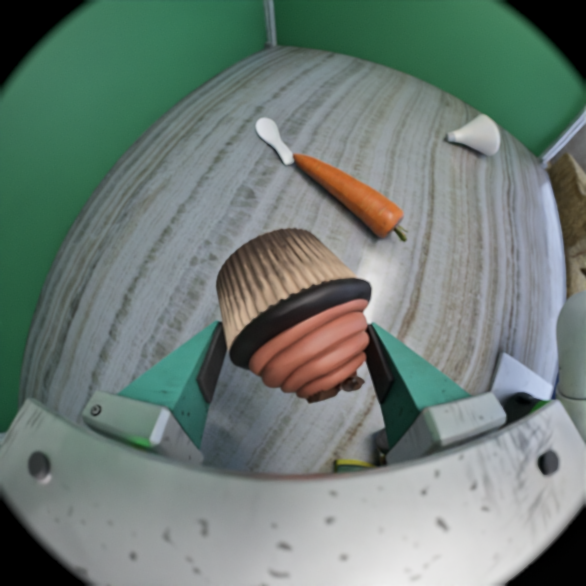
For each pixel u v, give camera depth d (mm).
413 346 322
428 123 450
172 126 465
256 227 375
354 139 425
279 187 394
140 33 213
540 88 213
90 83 220
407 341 324
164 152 437
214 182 403
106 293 355
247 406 308
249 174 404
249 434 297
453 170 407
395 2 257
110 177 433
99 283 361
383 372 73
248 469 283
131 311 346
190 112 477
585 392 94
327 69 525
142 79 340
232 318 77
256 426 300
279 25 501
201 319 340
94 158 373
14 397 270
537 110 297
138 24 183
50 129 206
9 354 266
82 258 378
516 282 340
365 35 448
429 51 394
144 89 370
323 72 518
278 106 462
